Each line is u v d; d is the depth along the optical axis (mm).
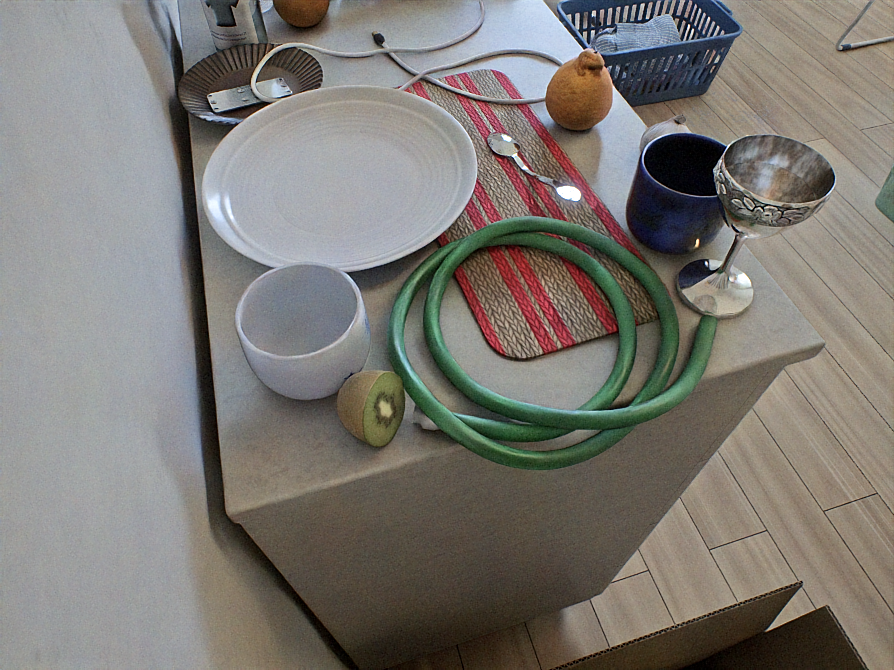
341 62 745
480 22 790
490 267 540
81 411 277
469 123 664
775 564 1308
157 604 307
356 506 489
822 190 429
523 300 517
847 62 2450
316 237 556
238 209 571
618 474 623
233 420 457
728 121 2229
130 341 364
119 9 555
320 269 447
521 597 968
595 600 1269
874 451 1459
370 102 649
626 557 973
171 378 428
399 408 447
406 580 698
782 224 416
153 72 638
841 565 1305
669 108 2280
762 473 1429
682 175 564
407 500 510
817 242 1866
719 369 479
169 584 329
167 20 824
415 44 768
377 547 580
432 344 481
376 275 541
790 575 1294
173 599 330
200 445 460
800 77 2391
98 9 482
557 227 541
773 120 2230
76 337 291
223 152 601
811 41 2547
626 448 569
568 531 739
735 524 1359
